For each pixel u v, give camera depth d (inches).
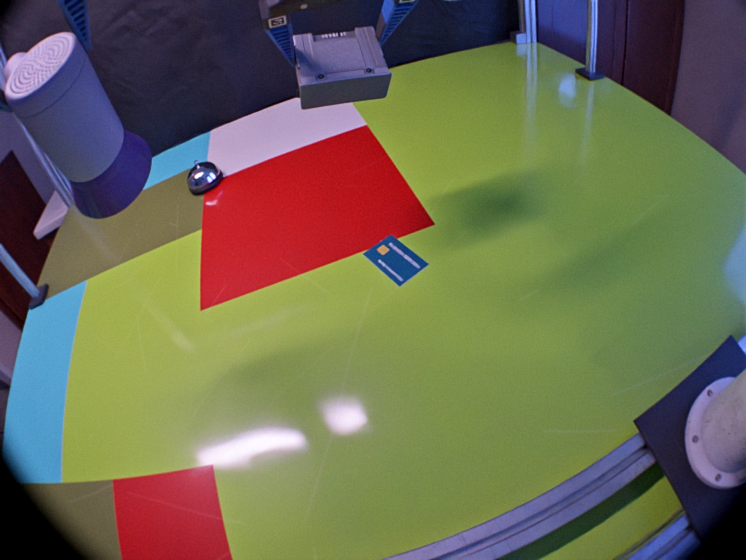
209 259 24.95
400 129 32.07
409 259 21.93
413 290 20.44
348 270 22.19
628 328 16.18
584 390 14.71
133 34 30.36
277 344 19.40
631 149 25.56
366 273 21.81
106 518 12.33
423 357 17.61
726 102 55.13
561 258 20.02
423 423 15.32
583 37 53.44
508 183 25.05
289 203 27.58
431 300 19.80
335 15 37.05
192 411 17.05
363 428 15.59
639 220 20.68
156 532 12.13
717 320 14.78
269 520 12.83
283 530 12.47
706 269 17.04
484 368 16.62
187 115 38.79
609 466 10.82
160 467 14.77
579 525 10.59
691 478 8.99
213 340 20.14
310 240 24.48
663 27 56.34
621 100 30.86
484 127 30.30
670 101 70.19
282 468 14.61
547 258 20.22
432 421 15.32
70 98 7.76
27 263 69.92
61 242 31.44
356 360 18.09
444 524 11.99
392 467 14.12
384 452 14.66
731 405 8.30
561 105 31.28
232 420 16.54
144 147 12.90
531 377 15.80
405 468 14.01
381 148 30.46
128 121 35.54
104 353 20.40
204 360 19.25
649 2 51.70
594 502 10.02
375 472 14.06
